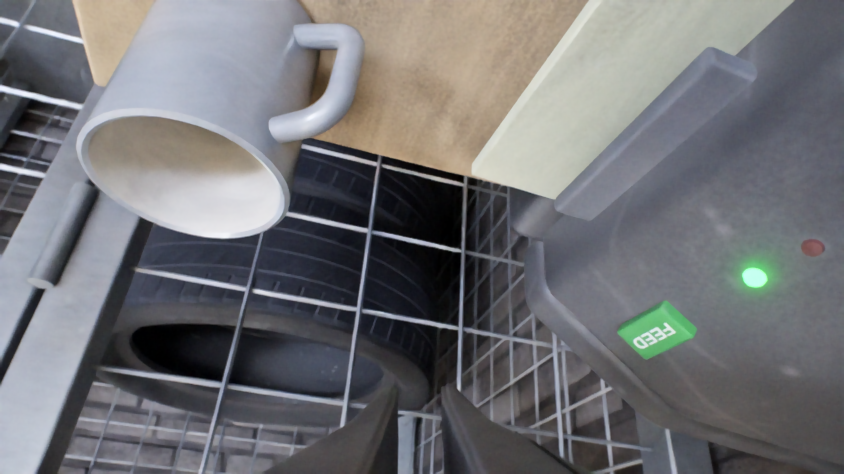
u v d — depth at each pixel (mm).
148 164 256
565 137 213
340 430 92
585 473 73
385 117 319
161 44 212
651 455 475
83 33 283
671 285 199
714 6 163
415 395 974
